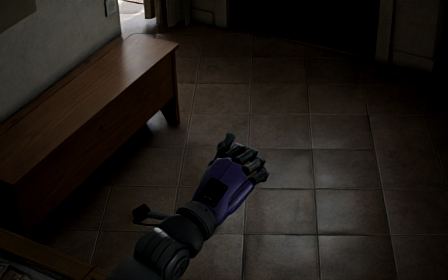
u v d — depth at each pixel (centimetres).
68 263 161.3
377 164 340.4
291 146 354.0
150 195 325.9
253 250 295.2
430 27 394.7
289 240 299.4
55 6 309.9
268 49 436.2
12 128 292.0
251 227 306.7
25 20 294.6
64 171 292.9
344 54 429.2
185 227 107.6
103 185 332.9
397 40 408.9
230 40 447.0
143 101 336.2
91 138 304.9
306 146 353.6
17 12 272.5
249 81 405.7
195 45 442.8
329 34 429.0
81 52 335.9
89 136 303.2
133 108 329.7
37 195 280.1
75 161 298.3
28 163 272.0
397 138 357.1
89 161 307.8
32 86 309.8
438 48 415.3
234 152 117.1
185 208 109.7
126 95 321.5
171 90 357.8
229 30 458.3
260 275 283.4
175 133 365.7
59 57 321.9
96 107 303.3
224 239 301.1
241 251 294.9
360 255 290.6
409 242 295.6
